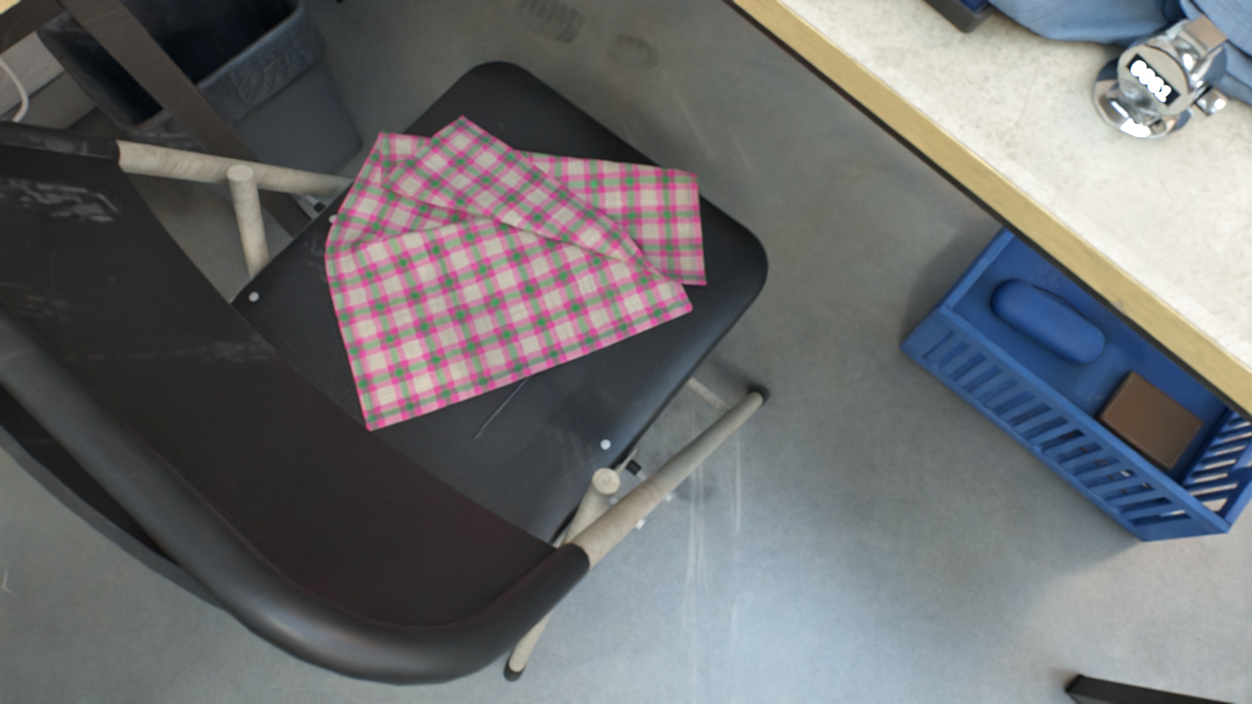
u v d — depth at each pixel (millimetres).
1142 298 399
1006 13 423
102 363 428
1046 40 439
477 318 713
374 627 333
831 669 1028
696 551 1076
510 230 733
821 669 1028
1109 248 401
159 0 1050
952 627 1040
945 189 1232
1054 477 1096
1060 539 1071
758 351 1159
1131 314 413
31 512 1110
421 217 746
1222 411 1110
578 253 724
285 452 452
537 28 1338
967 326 986
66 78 1239
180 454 404
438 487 497
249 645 1051
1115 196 410
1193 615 1038
